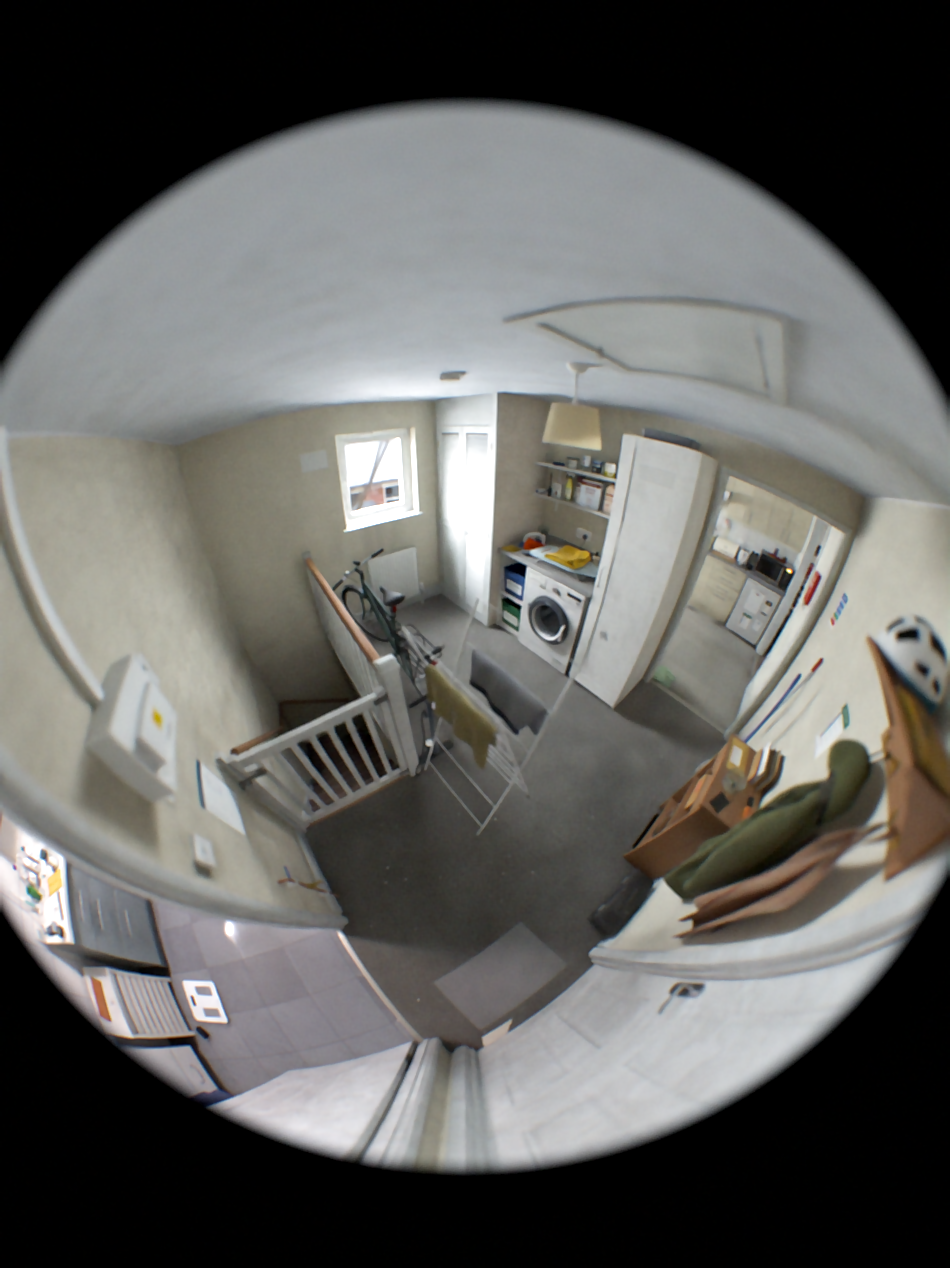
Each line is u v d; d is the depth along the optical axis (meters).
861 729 0.361
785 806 0.419
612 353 0.613
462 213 0.114
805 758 0.651
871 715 0.331
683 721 2.227
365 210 0.089
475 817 1.721
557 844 1.551
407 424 2.464
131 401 0.324
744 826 0.564
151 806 0.407
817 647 1.006
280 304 0.270
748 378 0.380
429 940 1.096
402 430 2.569
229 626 2.164
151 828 0.362
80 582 0.349
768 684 1.577
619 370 0.761
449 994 0.829
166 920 0.721
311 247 0.136
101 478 0.425
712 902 0.476
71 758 0.205
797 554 2.414
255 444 1.765
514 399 2.003
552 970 0.918
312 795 1.426
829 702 0.651
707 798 0.902
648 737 2.138
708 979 0.284
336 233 0.121
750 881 0.383
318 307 0.331
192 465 1.504
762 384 0.364
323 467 2.237
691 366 0.495
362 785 1.662
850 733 0.416
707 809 0.866
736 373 0.393
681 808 1.216
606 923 1.014
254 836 0.901
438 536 3.412
